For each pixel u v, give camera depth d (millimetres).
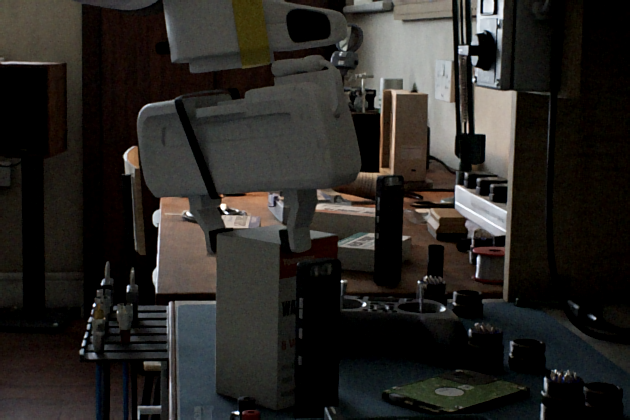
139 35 4189
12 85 3989
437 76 2611
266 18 849
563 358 1057
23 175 4125
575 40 1105
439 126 2774
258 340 897
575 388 859
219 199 937
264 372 896
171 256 1514
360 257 1438
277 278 878
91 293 4298
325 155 817
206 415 879
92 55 4180
